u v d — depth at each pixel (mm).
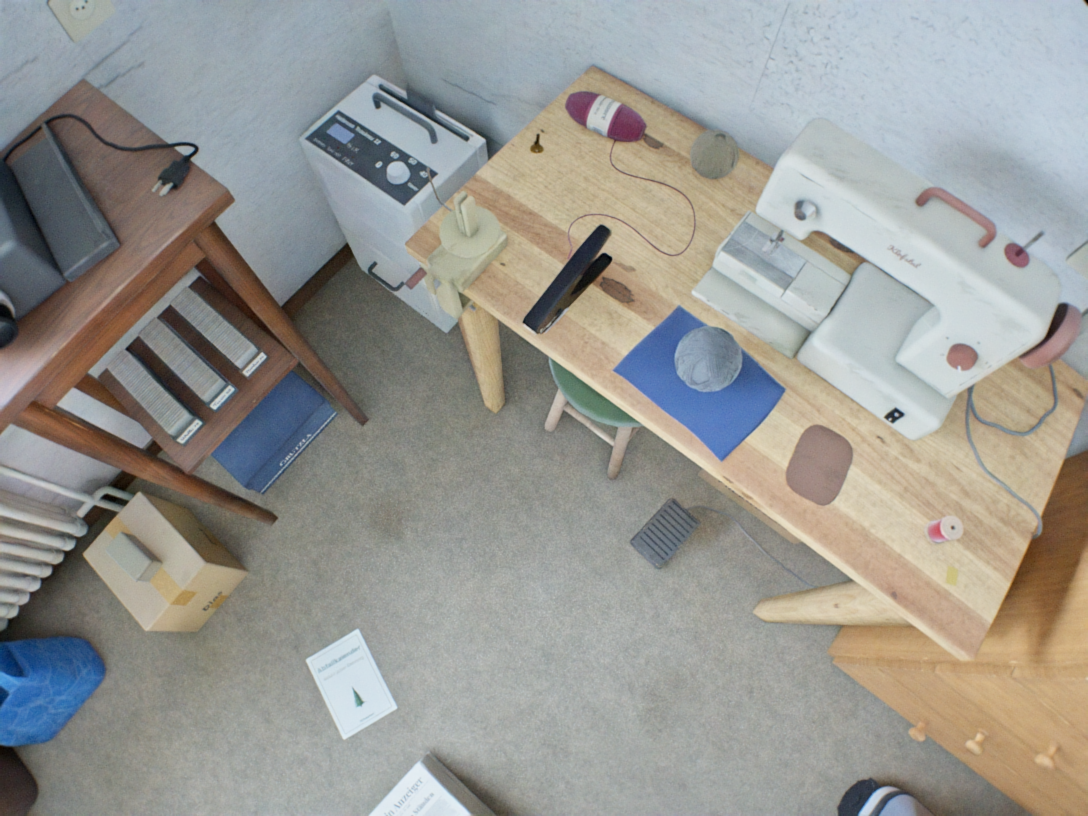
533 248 912
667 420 815
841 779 1299
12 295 648
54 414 768
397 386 1652
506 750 1343
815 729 1339
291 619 1449
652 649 1412
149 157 779
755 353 846
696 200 937
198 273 1362
